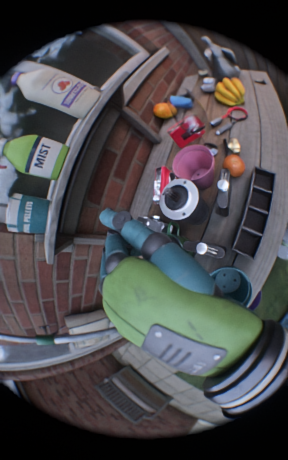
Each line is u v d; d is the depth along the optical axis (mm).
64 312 458
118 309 57
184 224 367
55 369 469
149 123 431
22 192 1016
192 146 262
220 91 210
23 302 285
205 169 327
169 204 252
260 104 157
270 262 194
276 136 158
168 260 62
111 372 1383
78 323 439
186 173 334
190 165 325
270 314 539
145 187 487
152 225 357
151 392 878
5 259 221
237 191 267
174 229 388
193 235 345
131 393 824
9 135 554
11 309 236
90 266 505
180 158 301
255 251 200
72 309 493
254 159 226
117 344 1168
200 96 323
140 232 83
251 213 224
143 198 488
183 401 610
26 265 288
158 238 76
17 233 249
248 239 226
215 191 309
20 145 112
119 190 480
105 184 425
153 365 1188
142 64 230
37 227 191
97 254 513
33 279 316
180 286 52
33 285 318
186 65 322
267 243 206
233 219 273
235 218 269
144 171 501
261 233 199
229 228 279
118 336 1253
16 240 247
